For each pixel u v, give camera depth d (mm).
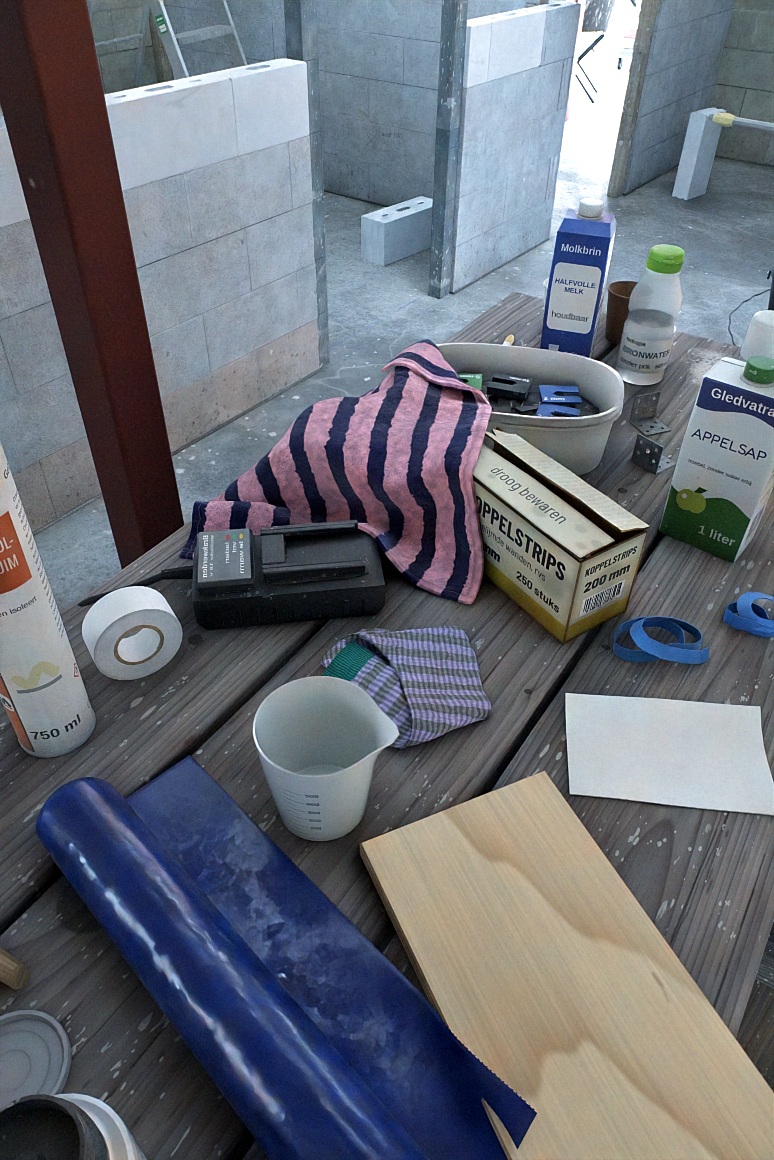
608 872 608
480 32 3106
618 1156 475
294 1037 487
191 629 818
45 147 854
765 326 927
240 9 4523
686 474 883
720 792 680
